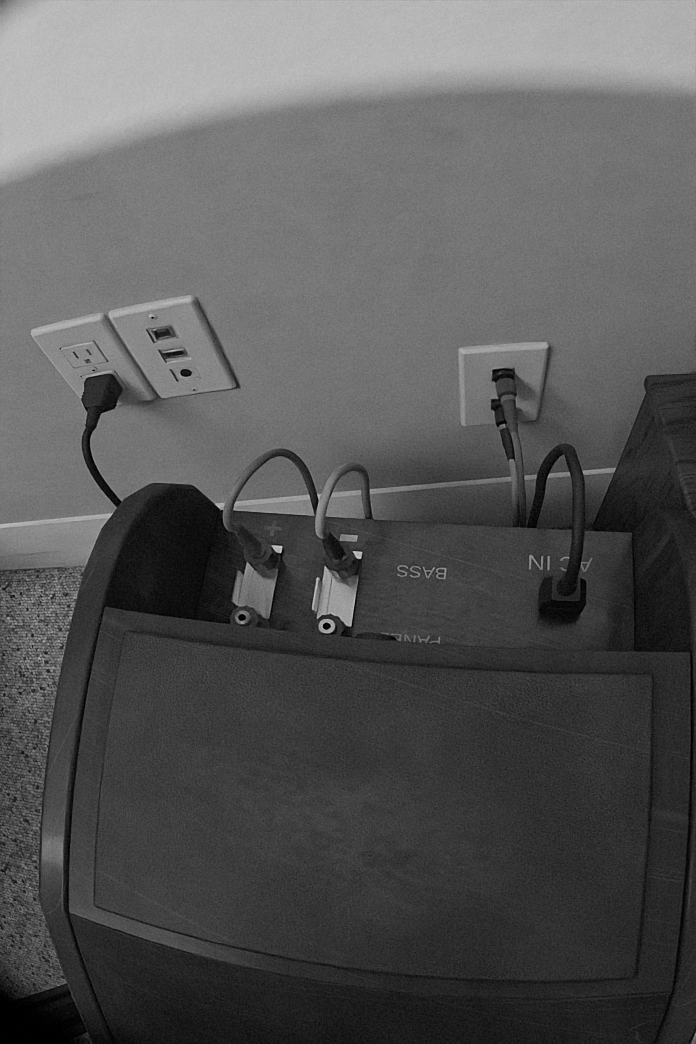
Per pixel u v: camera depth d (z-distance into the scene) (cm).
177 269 37.3
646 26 24.7
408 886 22.6
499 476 69.8
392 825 24.0
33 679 68.6
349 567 40.6
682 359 53.2
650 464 55.5
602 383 55.6
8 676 68.4
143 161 28.8
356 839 23.7
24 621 72.5
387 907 22.1
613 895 22.4
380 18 23.5
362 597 41.6
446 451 63.7
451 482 69.7
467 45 25.7
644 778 25.1
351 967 20.5
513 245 39.8
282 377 49.8
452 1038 20.0
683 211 37.7
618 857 23.3
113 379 44.9
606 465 70.0
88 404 43.5
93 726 26.0
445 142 31.6
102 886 21.3
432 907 22.2
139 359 44.0
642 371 54.4
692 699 27.6
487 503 72.4
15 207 28.7
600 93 29.0
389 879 22.8
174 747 25.3
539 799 24.7
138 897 21.3
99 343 41.4
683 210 37.6
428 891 22.6
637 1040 19.7
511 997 20.4
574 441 64.5
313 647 28.6
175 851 22.7
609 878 22.8
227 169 30.9
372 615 41.0
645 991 20.3
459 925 21.8
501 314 46.1
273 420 55.1
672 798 25.2
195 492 40.3
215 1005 20.1
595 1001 20.2
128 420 51.7
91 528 68.1
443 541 43.6
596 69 27.5
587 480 71.2
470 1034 20.0
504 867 23.2
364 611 41.1
